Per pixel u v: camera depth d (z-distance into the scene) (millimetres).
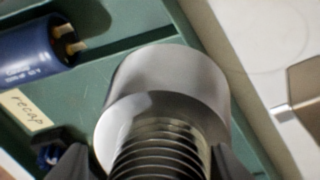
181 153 104
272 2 267
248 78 306
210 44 291
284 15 272
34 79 278
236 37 285
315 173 361
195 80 117
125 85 118
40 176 375
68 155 97
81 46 275
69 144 350
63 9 281
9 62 270
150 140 106
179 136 108
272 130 335
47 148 345
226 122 116
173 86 113
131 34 288
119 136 115
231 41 288
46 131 356
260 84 308
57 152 343
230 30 283
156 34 280
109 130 118
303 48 286
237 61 297
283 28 278
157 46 128
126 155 105
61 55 270
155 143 106
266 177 366
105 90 322
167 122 112
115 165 106
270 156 353
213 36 287
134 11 277
